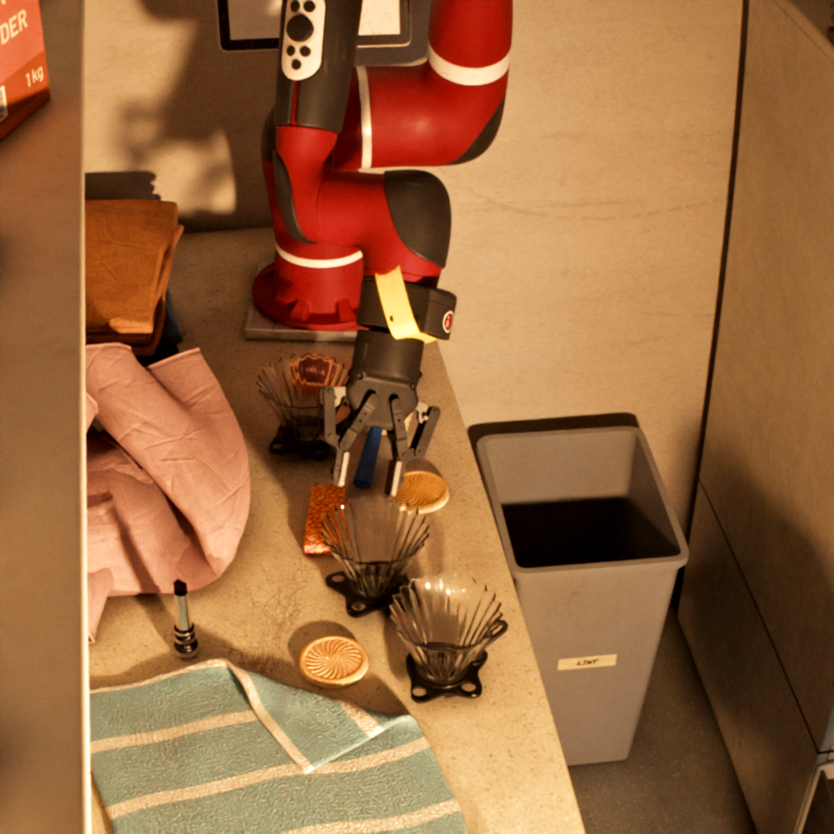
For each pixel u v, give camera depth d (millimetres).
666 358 2752
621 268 2636
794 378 2304
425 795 1622
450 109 2008
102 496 1934
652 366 2761
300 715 1714
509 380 2767
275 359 2263
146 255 2261
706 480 2794
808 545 2304
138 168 2492
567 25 2364
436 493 1994
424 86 2019
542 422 2825
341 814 1614
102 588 1866
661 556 2594
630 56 2397
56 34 1822
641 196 2552
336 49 1768
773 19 2185
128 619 1872
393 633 1819
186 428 1964
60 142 1592
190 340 2317
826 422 2190
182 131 2456
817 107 2074
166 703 1756
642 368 2763
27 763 951
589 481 2795
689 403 2814
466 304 2670
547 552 2884
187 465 1929
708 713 2868
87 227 2320
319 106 1778
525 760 1652
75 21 1849
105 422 1989
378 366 1735
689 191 2548
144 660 1817
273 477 2057
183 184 2513
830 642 2234
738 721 2693
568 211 2567
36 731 971
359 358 1751
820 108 2064
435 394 2170
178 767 1681
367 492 2019
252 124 2454
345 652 1789
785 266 2289
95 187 2509
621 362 2754
